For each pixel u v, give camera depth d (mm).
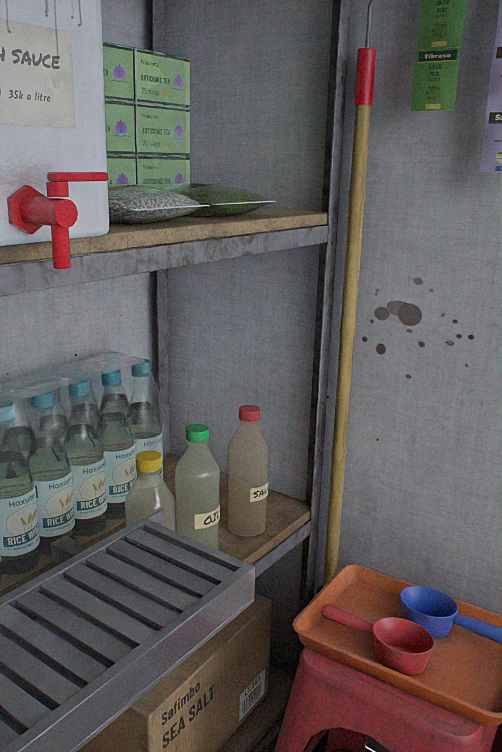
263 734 1227
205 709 1106
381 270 1053
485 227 944
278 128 1100
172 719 1025
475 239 956
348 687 863
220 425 1335
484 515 1048
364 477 1163
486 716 793
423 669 877
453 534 1088
